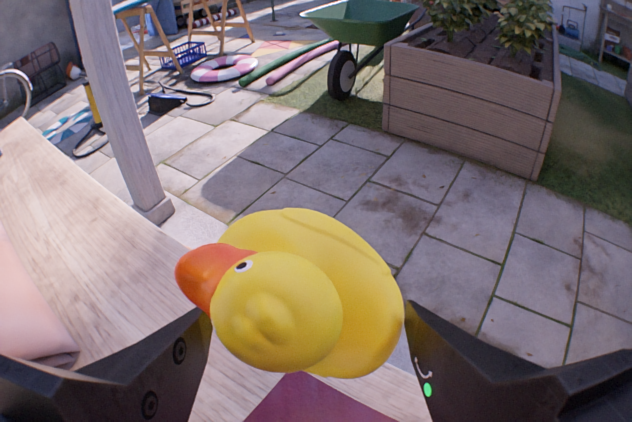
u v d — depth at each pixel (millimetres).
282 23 4378
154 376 76
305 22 4337
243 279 91
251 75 2677
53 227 391
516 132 1513
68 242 369
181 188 1713
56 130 2526
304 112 2232
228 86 2692
